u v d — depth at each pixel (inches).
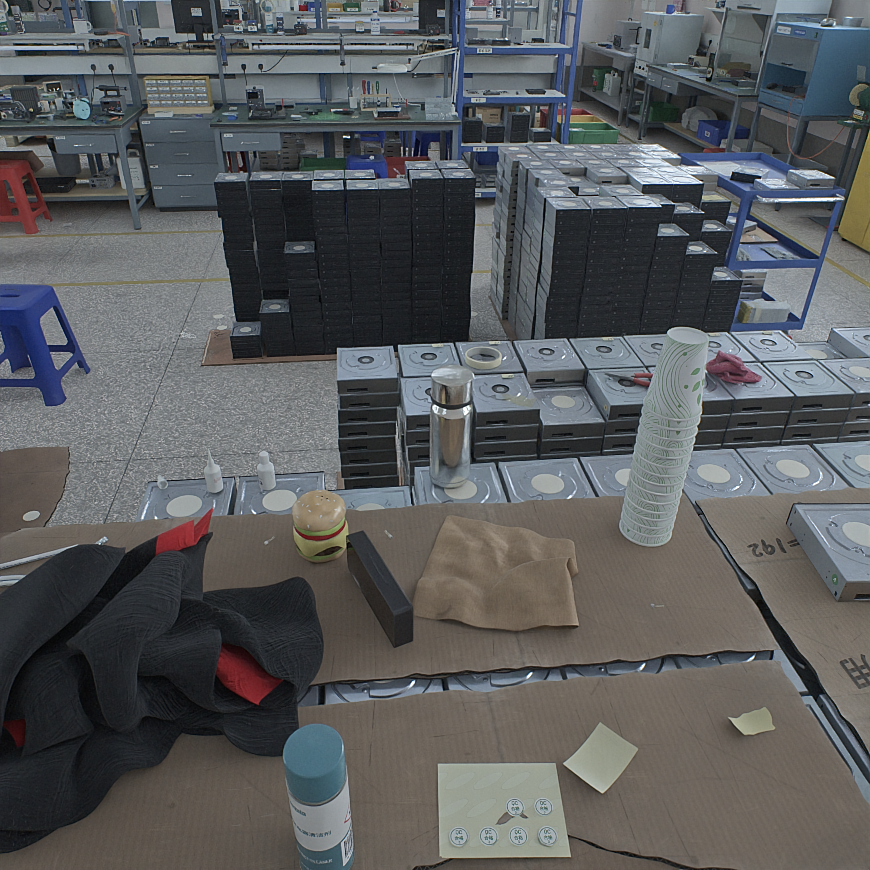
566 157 146.72
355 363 70.51
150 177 221.41
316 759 23.93
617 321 128.49
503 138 229.30
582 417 65.73
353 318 143.35
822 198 131.39
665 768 31.32
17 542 42.89
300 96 231.28
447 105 230.11
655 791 30.42
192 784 30.39
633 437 66.71
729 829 29.10
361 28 215.08
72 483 110.81
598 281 123.06
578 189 127.86
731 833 28.96
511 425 64.43
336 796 24.49
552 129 239.29
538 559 41.67
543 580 38.86
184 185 223.85
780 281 185.95
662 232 122.57
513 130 228.48
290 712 33.07
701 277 125.83
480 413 63.31
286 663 33.21
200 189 225.04
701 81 272.86
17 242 203.77
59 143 199.06
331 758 23.96
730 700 34.26
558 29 225.67
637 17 396.83
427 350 72.94
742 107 298.20
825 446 53.34
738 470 50.82
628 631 37.71
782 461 51.59
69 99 210.39
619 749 31.92
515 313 154.80
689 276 125.46
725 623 38.20
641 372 69.81
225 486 48.63
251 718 32.51
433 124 207.39
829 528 42.69
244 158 257.21
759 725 33.07
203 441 120.92
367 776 30.81
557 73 230.16
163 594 32.49
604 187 127.39
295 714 33.06
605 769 31.19
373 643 36.83
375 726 32.89
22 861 27.72
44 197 219.13
